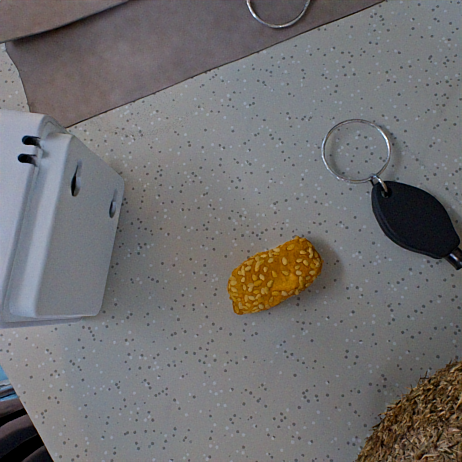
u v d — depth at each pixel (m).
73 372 0.213
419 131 0.216
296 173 0.218
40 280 0.153
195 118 0.226
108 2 0.229
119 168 0.225
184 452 0.204
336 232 0.213
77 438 0.209
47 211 0.156
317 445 0.201
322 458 0.200
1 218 0.152
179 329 0.212
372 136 0.218
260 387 0.206
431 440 0.130
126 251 0.219
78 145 0.165
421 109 0.218
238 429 0.204
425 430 0.134
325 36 0.227
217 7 0.229
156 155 0.225
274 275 0.195
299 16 0.224
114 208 0.211
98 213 0.192
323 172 0.217
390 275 0.208
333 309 0.208
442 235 0.199
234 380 0.207
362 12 0.227
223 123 0.225
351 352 0.205
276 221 0.216
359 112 0.220
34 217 0.156
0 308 0.148
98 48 0.234
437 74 0.220
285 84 0.225
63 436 0.210
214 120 0.225
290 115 0.222
